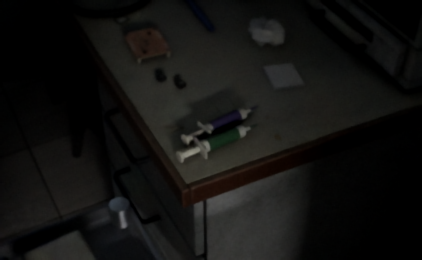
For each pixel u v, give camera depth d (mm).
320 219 1138
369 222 1239
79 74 2228
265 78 1015
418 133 1097
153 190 1133
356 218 1201
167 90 981
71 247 600
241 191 965
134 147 1131
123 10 1107
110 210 748
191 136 898
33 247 737
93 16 1102
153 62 1026
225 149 906
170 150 898
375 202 1194
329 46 1086
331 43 1093
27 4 2536
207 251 1034
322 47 1083
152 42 1042
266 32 1052
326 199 1101
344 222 1189
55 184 1899
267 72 1016
